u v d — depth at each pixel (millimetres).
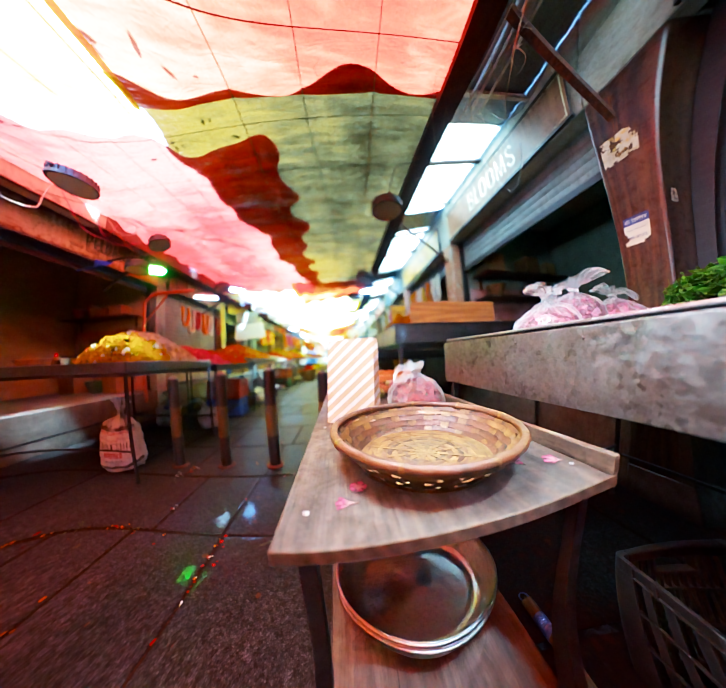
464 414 493
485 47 907
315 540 207
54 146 1240
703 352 181
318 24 838
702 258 772
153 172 1534
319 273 4710
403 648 288
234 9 777
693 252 782
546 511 224
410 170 1934
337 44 916
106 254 2284
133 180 1561
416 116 1460
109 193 1679
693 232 787
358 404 614
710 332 177
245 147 1515
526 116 1389
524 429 318
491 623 359
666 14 805
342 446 307
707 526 724
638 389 243
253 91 1082
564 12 1010
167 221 2314
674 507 779
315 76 1064
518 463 328
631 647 426
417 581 480
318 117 1366
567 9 1004
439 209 3146
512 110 1518
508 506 233
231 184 1896
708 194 761
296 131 1476
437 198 2832
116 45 849
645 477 874
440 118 1376
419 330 1457
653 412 222
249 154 1594
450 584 458
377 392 663
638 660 421
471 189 2345
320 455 419
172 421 1643
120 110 1046
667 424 207
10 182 1384
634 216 885
